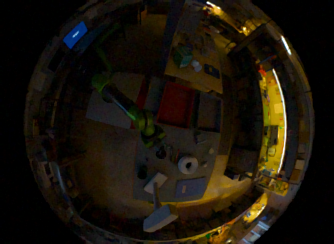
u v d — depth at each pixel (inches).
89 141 46.22
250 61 59.09
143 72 56.92
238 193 69.60
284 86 20.10
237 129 70.05
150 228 7.97
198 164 28.51
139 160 25.05
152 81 27.42
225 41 85.15
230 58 79.40
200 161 28.71
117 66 53.29
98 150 47.39
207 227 43.70
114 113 27.52
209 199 60.25
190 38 29.44
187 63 26.24
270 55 21.40
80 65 23.67
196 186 27.55
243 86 64.78
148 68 57.79
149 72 57.74
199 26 34.57
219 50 76.39
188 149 28.14
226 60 76.45
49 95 12.80
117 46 53.58
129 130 52.97
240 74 66.52
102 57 15.49
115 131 51.09
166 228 42.44
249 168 40.86
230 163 62.11
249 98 62.29
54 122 15.78
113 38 47.91
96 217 25.38
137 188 23.97
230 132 67.58
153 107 26.95
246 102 69.16
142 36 58.75
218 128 29.24
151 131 11.09
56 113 16.41
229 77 73.34
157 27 62.95
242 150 53.46
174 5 4.75
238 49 58.83
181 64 25.70
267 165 34.97
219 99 30.01
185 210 55.15
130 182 50.02
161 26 64.09
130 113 9.25
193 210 56.51
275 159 28.30
